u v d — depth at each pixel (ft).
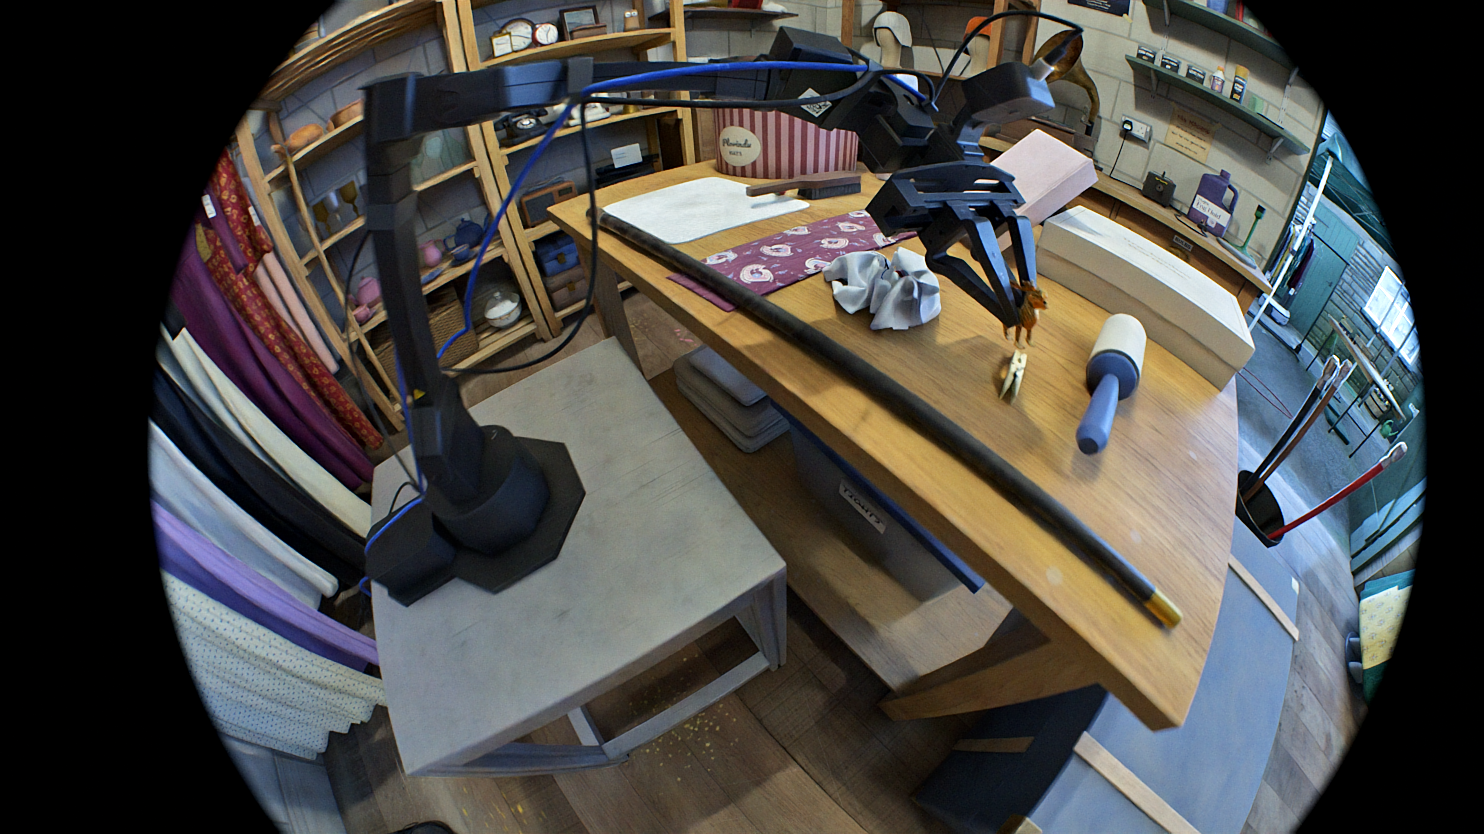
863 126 0.844
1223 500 0.770
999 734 1.972
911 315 1.174
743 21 4.834
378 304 3.746
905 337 1.167
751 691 2.749
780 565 1.244
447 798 1.803
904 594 2.543
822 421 0.977
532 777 2.126
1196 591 0.618
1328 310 7.107
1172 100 2.561
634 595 1.166
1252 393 5.339
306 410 2.219
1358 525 2.573
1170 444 0.908
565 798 2.065
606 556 1.246
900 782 2.266
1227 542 0.685
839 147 2.281
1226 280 2.553
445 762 0.771
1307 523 3.200
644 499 1.392
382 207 0.473
